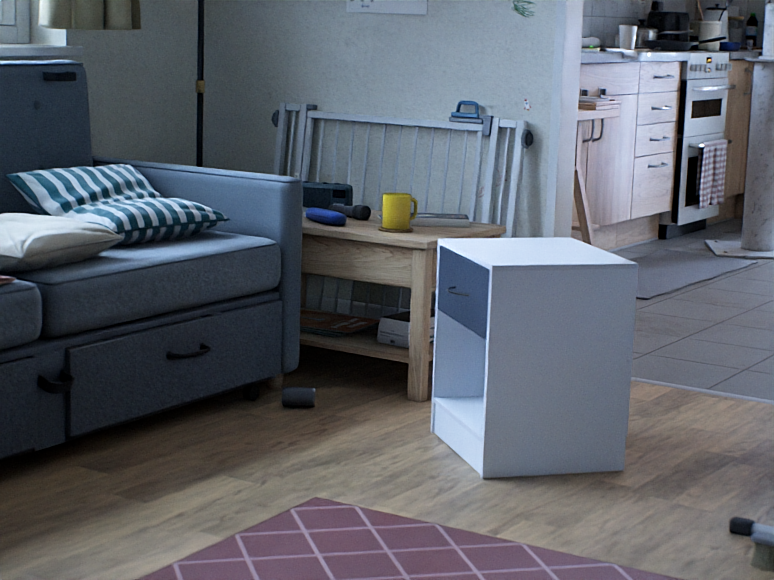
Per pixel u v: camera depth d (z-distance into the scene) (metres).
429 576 2.888
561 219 4.591
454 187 4.723
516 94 4.563
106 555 2.958
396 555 2.994
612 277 3.521
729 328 5.350
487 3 4.574
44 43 4.691
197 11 5.139
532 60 4.519
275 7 4.998
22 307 3.349
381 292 4.924
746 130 8.142
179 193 4.349
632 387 4.447
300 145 4.955
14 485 3.364
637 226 7.227
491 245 3.730
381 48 4.798
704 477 3.593
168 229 4.004
